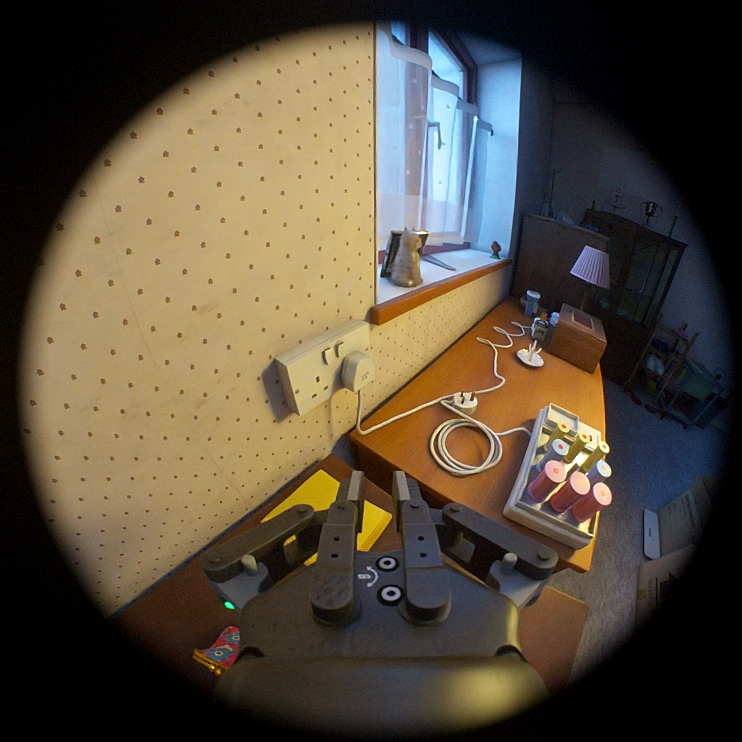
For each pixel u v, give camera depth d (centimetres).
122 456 16.6
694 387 104.1
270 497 39.9
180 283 17.3
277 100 13.2
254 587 5.8
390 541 32.4
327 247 29.2
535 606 20.9
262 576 6.4
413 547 7.2
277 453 37.5
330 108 17.4
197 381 22.8
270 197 20.0
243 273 22.3
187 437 23.6
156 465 20.6
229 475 30.8
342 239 30.4
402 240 44.5
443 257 82.4
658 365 138.1
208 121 10.6
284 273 26.3
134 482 18.3
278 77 11.5
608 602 49.9
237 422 29.3
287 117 15.2
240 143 14.0
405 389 58.5
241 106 11.5
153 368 18.0
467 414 51.4
